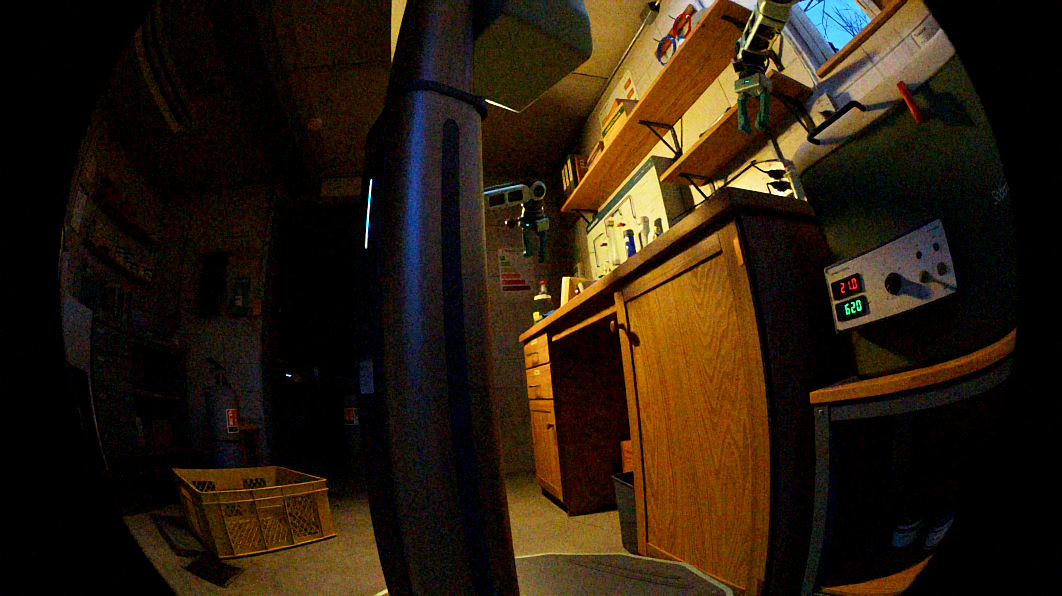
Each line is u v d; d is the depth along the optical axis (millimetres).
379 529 327
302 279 5196
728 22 993
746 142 1158
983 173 180
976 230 217
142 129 1464
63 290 261
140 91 1132
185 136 1803
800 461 537
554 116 2518
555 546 1187
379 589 809
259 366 2305
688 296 777
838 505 538
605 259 2105
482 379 350
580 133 2657
